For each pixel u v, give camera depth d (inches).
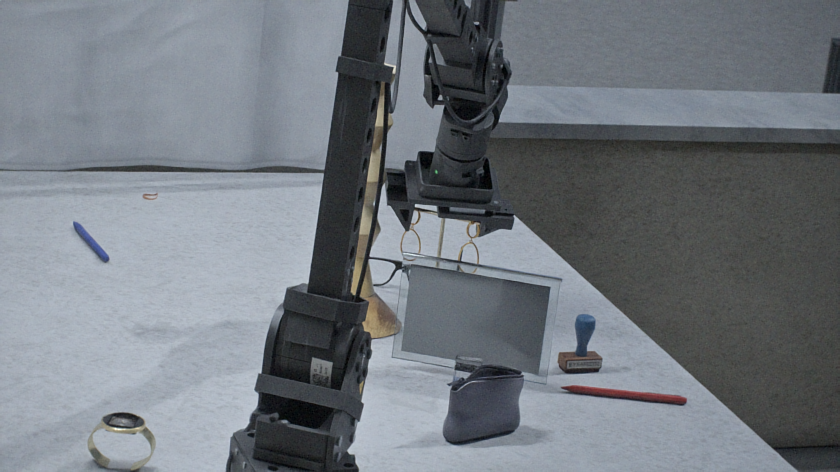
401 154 120.74
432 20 85.44
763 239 156.23
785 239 156.81
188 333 93.96
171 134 116.21
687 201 153.21
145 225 106.99
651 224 152.92
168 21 114.15
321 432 74.59
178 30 114.37
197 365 90.64
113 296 97.20
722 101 157.36
